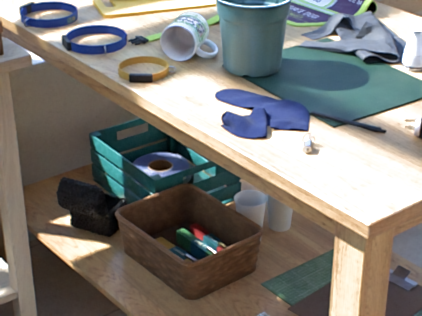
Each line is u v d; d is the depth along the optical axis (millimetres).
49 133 2946
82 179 2890
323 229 2655
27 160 2932
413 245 3048
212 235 2563
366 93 1871
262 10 1846
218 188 2844
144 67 1985
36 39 2151
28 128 2889
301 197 1559
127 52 2058
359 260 1555
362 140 1698
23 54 2093
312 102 1830
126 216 2522
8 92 2145
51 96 2898
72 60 2044
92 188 2500
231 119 1721
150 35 2141
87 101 2993
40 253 2979
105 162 2778
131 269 2470
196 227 2601
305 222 2687
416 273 2471
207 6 2329
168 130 1948
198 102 1833
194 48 2062
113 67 1982
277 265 2495
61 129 2970
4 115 2162
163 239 2537
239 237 2503
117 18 2249
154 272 2439
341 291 1618
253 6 1838
